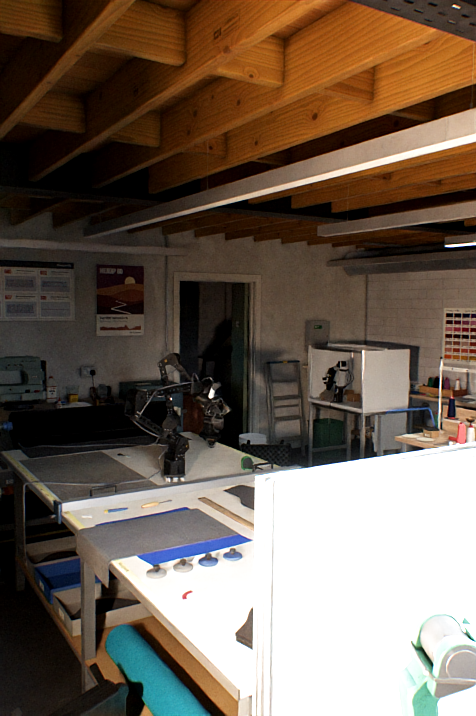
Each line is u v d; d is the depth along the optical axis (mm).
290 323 7506
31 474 3408
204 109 2661
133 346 6514
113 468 3539
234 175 3902
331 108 2543
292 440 7387
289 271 7443
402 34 1716
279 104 2238
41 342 6034
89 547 2443
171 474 3324
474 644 800
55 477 3346
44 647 3338
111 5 1505
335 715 1233
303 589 1169
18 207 5114
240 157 3135
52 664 3182
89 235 4241
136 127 2969
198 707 2244
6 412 5426
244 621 1851
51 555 3901
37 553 3950
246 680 1561
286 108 2799
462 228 5769
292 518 1144
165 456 3372
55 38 1814
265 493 1078
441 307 7069
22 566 3781
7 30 1763
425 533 1325
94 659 2798
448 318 6862
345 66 1913
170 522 2668
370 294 8024
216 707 2474
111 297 6348
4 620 3617
